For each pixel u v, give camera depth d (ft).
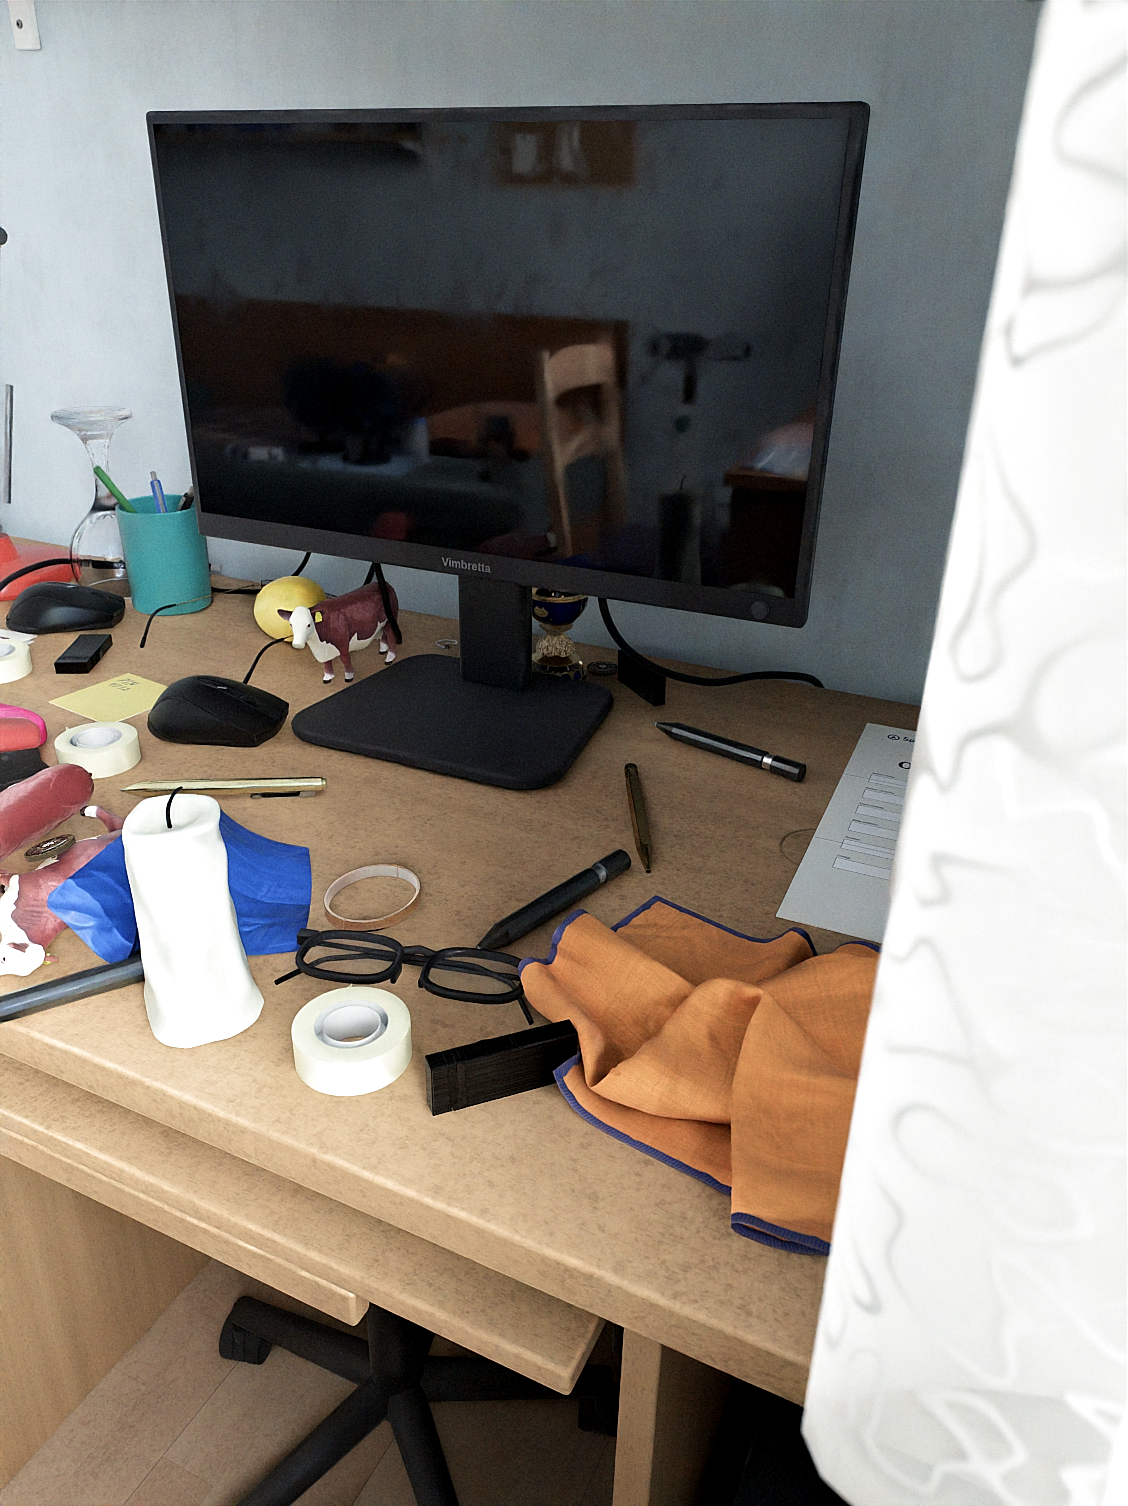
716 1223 1.472
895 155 2.639
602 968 1.842
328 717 2.778
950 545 2.927
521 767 2.550
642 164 2.189
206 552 3.603
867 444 2.920
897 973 0.480
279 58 3.222
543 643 3.106
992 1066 0.450
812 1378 0.617
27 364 4.116
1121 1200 0.620
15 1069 2.104
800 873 2.243
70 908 1.937
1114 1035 0.413
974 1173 0.677
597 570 2.579
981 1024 0.642
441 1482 3.221
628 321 2.321
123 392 3.966
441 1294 1.687
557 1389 1.598
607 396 2.403
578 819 2.432
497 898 2.150
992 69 2.494
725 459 2.353
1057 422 0.584
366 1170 1.542
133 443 4.039
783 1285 1.390
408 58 3.058
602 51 2.834
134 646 3.318
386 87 3.116
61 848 2.013
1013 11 2.438
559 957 1.895
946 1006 0.535
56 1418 3.645
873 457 2.926
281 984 1.903
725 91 2.745
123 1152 1.926
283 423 2.768
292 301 2.623
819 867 2.265
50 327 3.998
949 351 2.750
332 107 3.208
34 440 4.253
